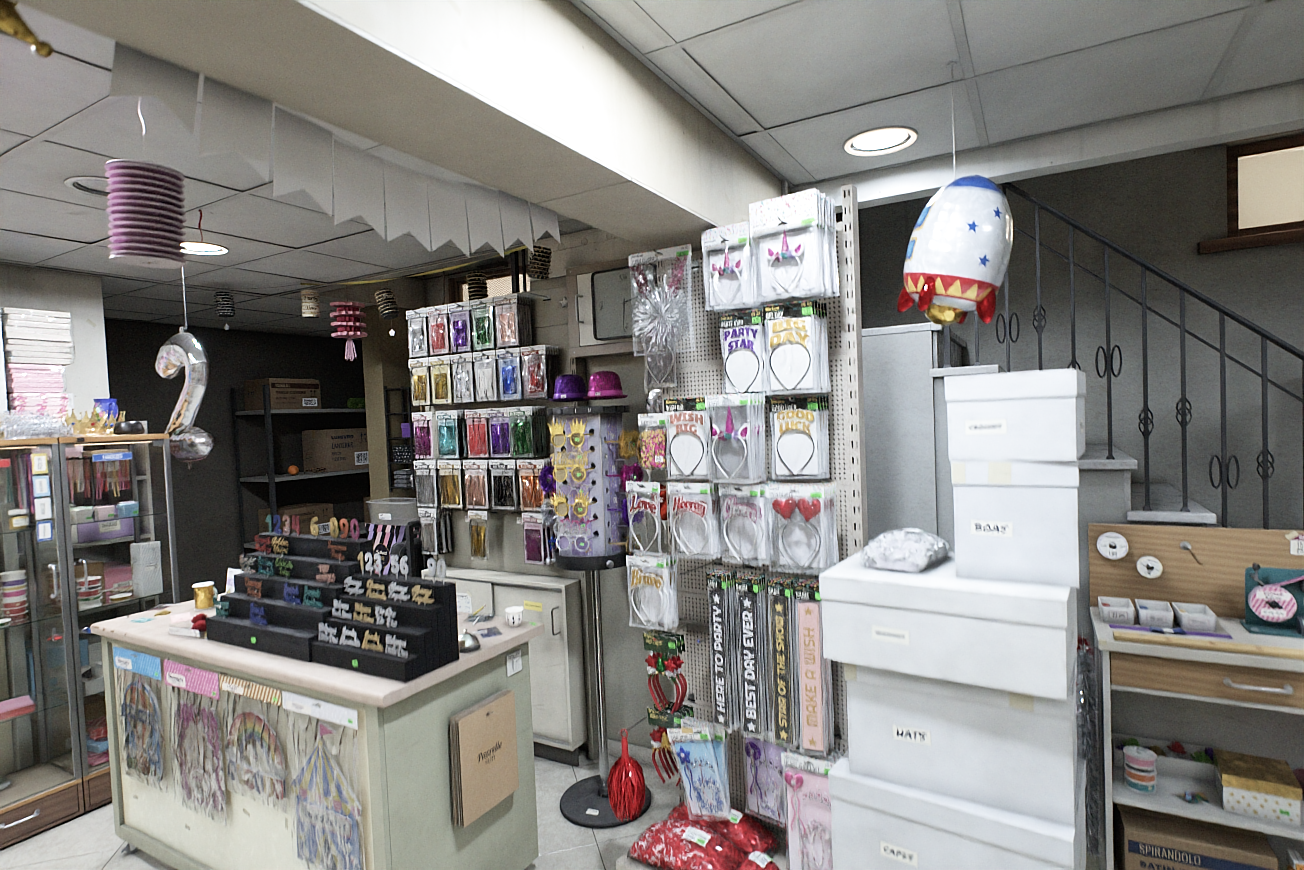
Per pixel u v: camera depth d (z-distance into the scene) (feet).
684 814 7.727
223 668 7.346
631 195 5.792
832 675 7.152
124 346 16.764
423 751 6.583
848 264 6.725
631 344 9.699
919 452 8.627
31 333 10.251
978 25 5.281
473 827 7.134
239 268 12.073
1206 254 9.604
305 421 20.850
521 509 10.603
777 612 6.567
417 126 4.288
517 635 7.541
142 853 8.730
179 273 12.254
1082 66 6.001
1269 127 6.664
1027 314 10.716
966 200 5.554
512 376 10.510
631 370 10.256
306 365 20.913
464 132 4.405
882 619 5.429
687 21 5.066
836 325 6.832
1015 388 5.108
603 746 9.386
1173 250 9.783
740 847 7.213
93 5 2.961
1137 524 7.605
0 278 11.008
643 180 5.587
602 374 8.899
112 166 5.434
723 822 7.421
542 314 10.693
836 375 6.957
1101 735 7.027
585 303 10.040
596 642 9.340
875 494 8.918
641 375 10.176
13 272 11.149
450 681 6.897
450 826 6.861
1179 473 9.879
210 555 18.401
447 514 11.752
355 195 4.452
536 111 4.404
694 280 7.758
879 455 8.869
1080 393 5.171
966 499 5.349
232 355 19.002
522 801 7.805
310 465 20.359
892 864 5.511
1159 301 9.891
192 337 10.722
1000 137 7.537
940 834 5.281
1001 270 5.670
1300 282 9.138
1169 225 9.790
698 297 7.740
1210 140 6.942
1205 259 9.612
